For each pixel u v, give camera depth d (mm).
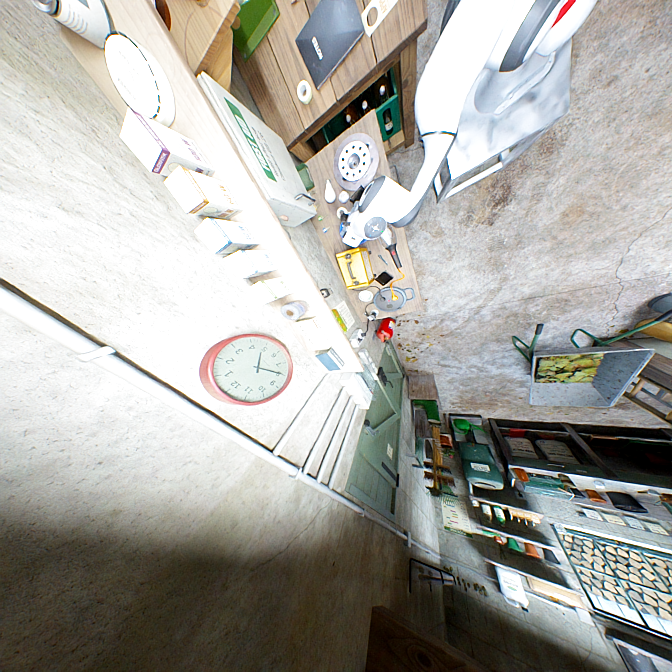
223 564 360
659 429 2142
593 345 1714
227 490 392
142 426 304
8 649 190
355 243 674
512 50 358
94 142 326
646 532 1806
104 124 343
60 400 245
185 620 301
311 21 596
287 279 520
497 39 328
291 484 538
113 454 273
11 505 205
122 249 328
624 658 1366
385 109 908
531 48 356
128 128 295
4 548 198
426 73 357
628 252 1255
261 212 416
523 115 702
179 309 385
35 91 281
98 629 234
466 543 2114
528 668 1438
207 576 336
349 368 724
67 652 215
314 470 632
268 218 421
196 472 353
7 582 196
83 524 241
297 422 582
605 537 1923
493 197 1260
